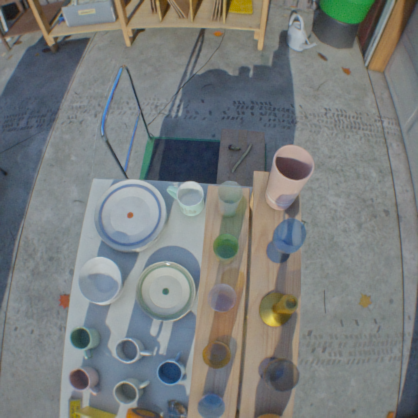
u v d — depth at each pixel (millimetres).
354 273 1796
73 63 2528
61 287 1805
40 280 1821
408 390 1485
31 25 2554
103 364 978
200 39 2570
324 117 2225
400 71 2099
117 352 923
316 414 1490
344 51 2521
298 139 2152
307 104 2271
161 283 1061
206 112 2251
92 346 947
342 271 1805
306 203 1974
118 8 2165
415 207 1942
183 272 1062
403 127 2133
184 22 2346
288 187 763
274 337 785
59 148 2180
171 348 1000
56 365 1622
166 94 2327
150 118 2245
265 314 798
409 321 1657
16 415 1475
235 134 1737
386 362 1574
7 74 2558
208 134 2178
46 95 2396
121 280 991
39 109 2340
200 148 1941
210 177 1866
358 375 1561
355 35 2407
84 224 1171
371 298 1732
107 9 2259
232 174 1646
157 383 954
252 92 2317
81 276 1006
